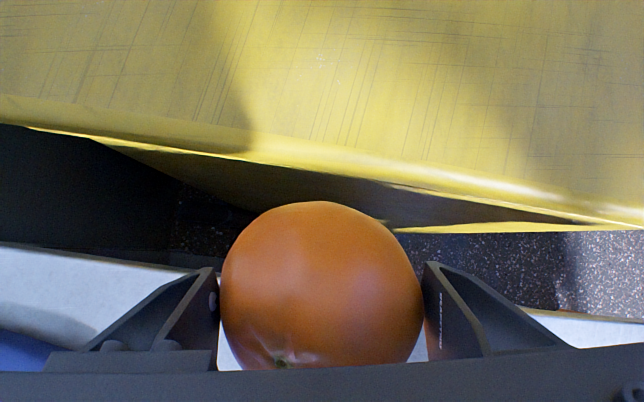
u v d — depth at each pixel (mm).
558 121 216
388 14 203
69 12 175
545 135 214
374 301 96
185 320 88
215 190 523
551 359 50
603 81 224
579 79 221
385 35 202
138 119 178
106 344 53
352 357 96
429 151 201
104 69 176
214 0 188
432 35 207
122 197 700
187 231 1036
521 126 212
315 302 93
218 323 116
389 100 200
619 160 222
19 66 169
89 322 194
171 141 187
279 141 189
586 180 217
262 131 187
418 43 205
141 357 52
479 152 206
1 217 394
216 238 1048
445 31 208
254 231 108
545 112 215
